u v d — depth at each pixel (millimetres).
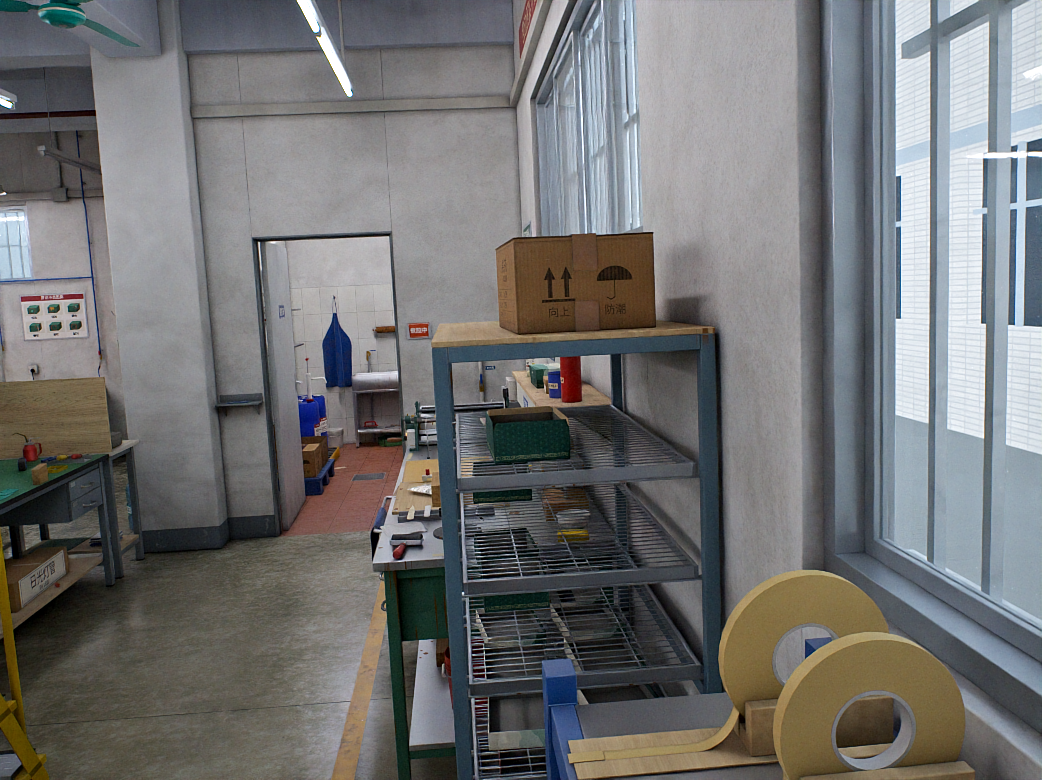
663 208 1983
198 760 3072
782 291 1295
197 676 3776
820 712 790
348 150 5729
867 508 1227
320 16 3731
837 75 1163
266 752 3107
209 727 3311
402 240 5824
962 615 998
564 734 1004
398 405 9706
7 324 9273
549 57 4022
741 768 916
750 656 939
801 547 1279
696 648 1909
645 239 1663
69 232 9217
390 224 5806
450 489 1602
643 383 2304
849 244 1191
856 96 1169
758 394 1424
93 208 9209
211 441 5666
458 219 5838
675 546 1839
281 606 4604
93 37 4942
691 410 1842
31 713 3489
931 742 803
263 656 3960
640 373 2335
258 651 4019
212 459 5677
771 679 944
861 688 791
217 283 5759
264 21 5520
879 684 792
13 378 9342
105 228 9242
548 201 4904
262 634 4225
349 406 9664
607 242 1655
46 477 4283
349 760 3027
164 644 4153
